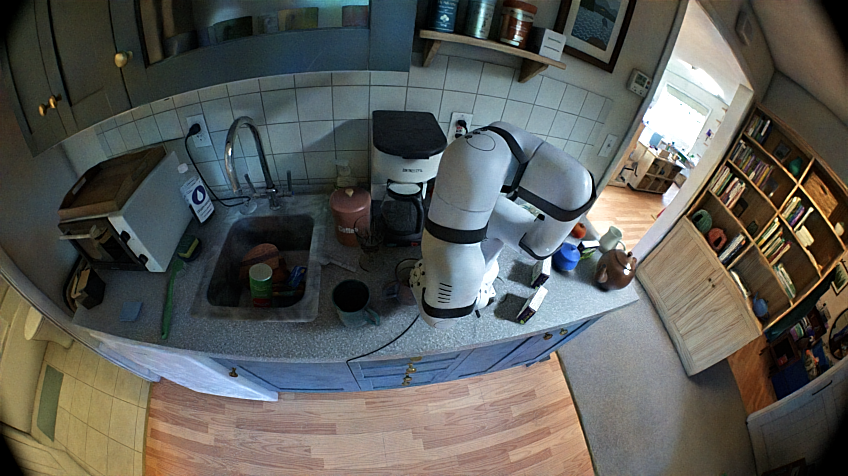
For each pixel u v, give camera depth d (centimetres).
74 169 44.2
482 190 26.4
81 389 54.5
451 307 34.6
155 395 84.1
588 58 61.4
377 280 66.0
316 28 30.1
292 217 78.8
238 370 69.1
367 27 31.7
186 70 27.3
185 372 60.3
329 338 53.4
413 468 95.3
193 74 28.3
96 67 16.8
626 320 167.0
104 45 14.9
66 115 17.3
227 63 29.4
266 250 77.6
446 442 106.4
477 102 73.1
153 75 24.8
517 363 119.9
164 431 72.4
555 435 108.7
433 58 61.3
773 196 71.2
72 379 53.3
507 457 100.9
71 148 38.2
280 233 82.3
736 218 100.0
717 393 108.5
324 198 85.0
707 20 41.8
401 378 93.6
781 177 61.6
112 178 42.9
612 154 96.1
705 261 126.3
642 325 163.9
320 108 66.6
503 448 104.6
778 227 68.1
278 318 53.9
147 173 46.5
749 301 87.0
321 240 72.1
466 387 128.9
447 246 32.3
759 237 82.9
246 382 78.6
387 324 58.0
